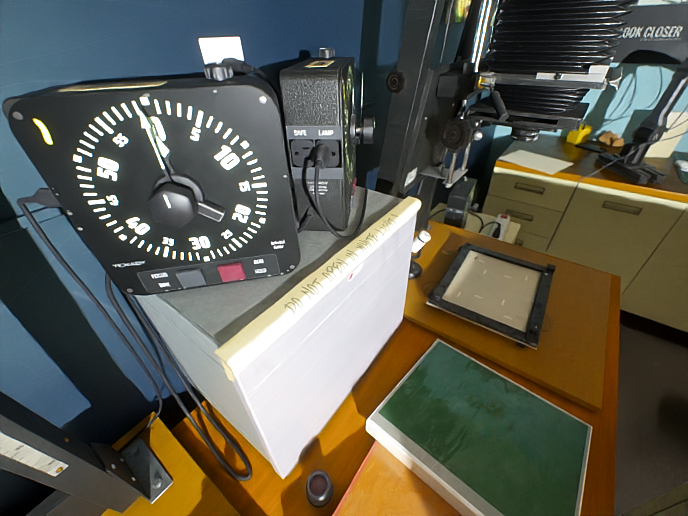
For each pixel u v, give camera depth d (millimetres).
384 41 757
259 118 258
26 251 353
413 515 420
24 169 329
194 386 589
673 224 1278
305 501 453
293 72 321
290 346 347
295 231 332
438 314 715
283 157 282
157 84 253
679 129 1456
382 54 768
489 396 553
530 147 1714
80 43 330
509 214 1672
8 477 420
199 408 569
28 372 396
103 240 295
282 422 396
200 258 329
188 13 401
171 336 437
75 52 329
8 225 329
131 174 264
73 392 450
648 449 1142
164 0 376
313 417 477
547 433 499
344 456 499
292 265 359
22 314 370
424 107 555
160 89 233
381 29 731
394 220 465
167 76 407
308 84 321
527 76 471
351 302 441
